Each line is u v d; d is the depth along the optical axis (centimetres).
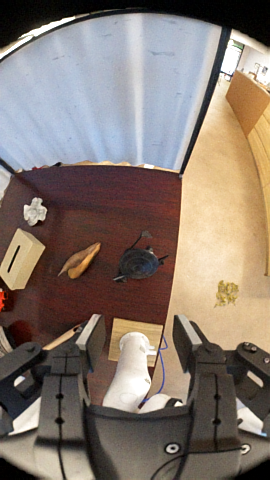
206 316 141.6
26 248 53.8
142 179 66.6
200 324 140.7
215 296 144.2
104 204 65.4
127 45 10.1
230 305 141.7
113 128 46.0
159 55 13.4
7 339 47.9
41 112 32.8
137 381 26.0
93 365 6.5
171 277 59.8
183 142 47.8
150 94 29.1
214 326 139.3
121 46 10.5
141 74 21.4
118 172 67.7
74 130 47.6
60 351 5.2
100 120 41.6
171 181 65.9
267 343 129.2
